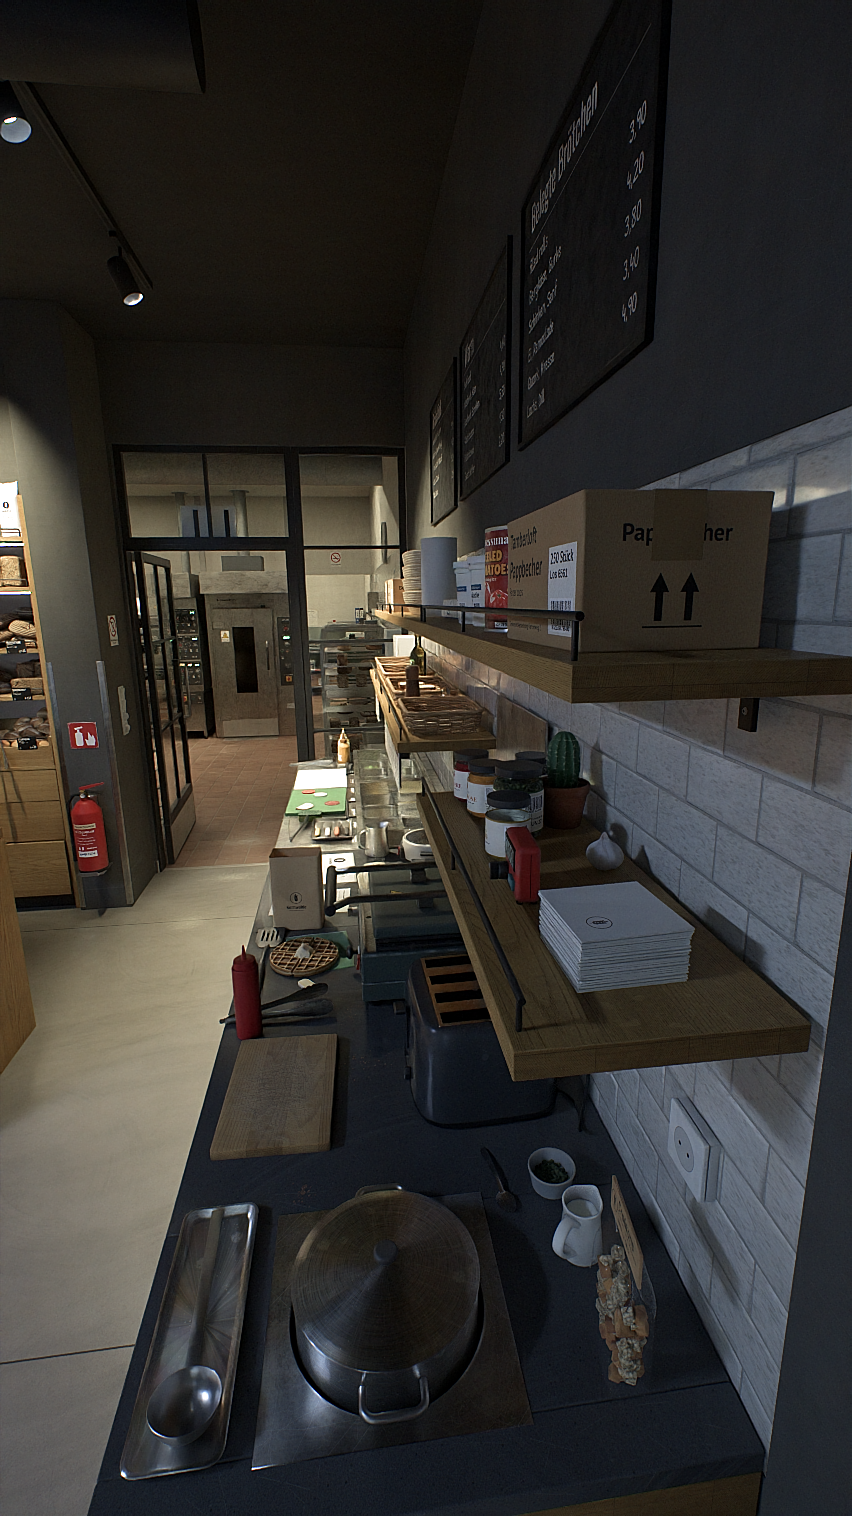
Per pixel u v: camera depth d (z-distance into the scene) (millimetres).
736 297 707
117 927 3898
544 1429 761
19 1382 1621
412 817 2963
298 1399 790
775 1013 630
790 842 657
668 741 902
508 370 1618
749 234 680
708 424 770
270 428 4122
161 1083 2625
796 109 605
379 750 3949
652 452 910
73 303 3437
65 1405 1573
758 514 604
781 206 631
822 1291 638
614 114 974
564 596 635
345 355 4083
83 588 3717
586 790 1122
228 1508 698
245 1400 793
